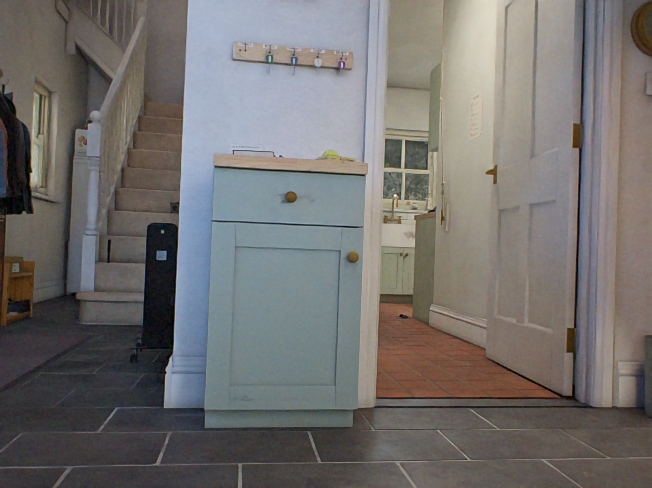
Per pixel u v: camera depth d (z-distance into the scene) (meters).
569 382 2.290
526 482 1.406
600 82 2.198
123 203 4.774
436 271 4.428
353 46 2.060
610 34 2.190
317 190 1.730
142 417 1.823
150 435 1.653
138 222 4.567
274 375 1.712
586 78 2.290
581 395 2.218
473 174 3.787
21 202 4.038
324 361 1.735
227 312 1.687
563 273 2.321
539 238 2.569
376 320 2.058
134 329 3.710
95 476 1.345
